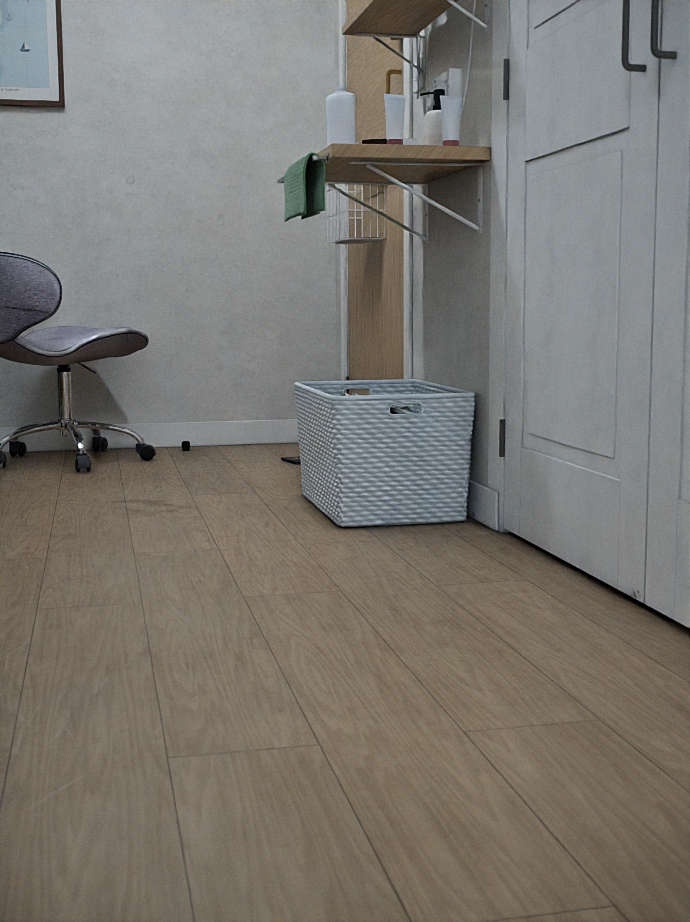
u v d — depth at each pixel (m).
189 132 4.355
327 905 1.059
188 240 4.406
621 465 2.130
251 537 2.735
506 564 2.433
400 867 1.130
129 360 4.419
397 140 2.737
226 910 1.052
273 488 3.459
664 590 1.984
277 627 1.972
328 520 2.942
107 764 1.389
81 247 4.328
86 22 4.228
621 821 1.226
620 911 1.045
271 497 3.299
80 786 1.326
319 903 1.063
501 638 1.897
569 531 2.377
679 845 1.171
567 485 2.379
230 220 4.429
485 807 1.263
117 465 3.982
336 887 1.092
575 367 2.321
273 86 4.397
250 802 1.280
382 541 2.677
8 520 2.976
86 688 1.665
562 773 1.352
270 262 4.482
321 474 2.993
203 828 1.217
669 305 1.931
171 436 4.481
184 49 4.312
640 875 1.110
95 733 1.490
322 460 2.975
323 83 4.435
